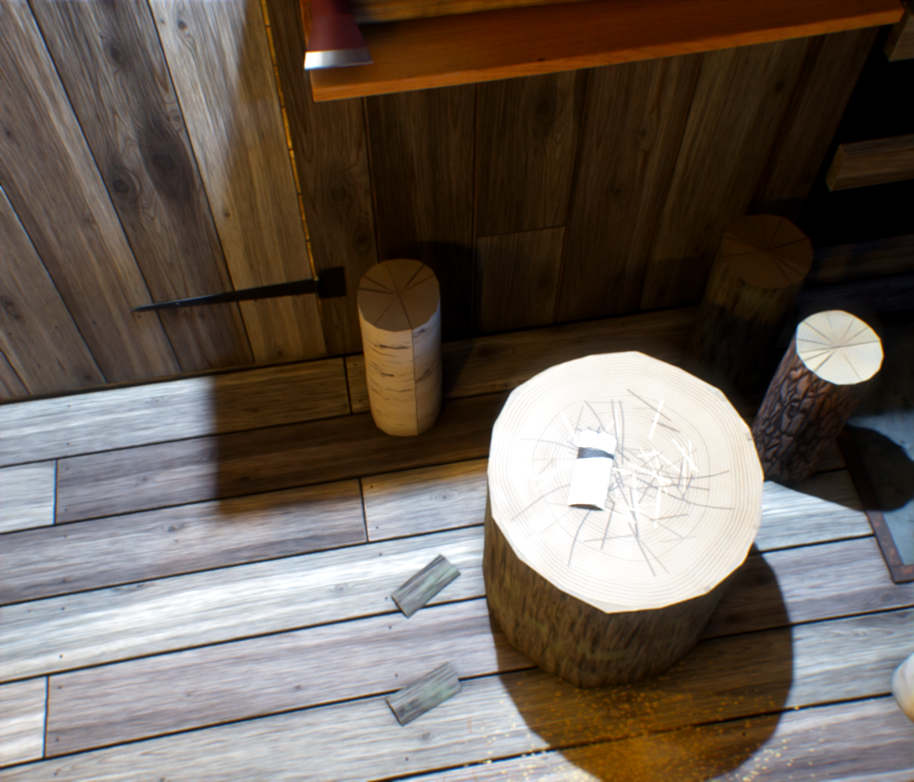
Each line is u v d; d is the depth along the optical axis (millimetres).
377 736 1939
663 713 1962
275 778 1905
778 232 2028
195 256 1990
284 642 2024
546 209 2048
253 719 1969
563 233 2122
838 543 2129
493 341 2361
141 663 2005
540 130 1868
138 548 2117
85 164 1761
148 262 1983
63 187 1795
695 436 1789
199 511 2156
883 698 1981
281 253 2023
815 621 2063
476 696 1975
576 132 1888
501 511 1719
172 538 2128
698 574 1669
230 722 1965
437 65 1482
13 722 1955
